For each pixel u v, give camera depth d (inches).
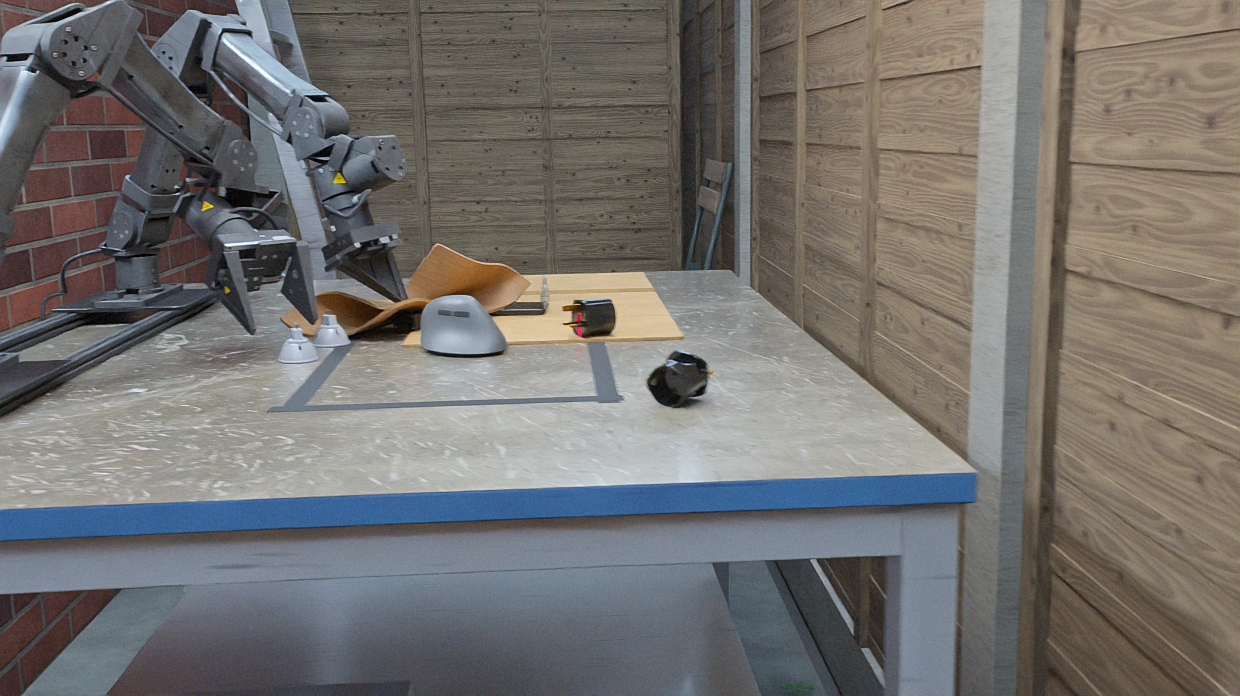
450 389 49.32
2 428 44.31
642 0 154.09
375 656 71.07
